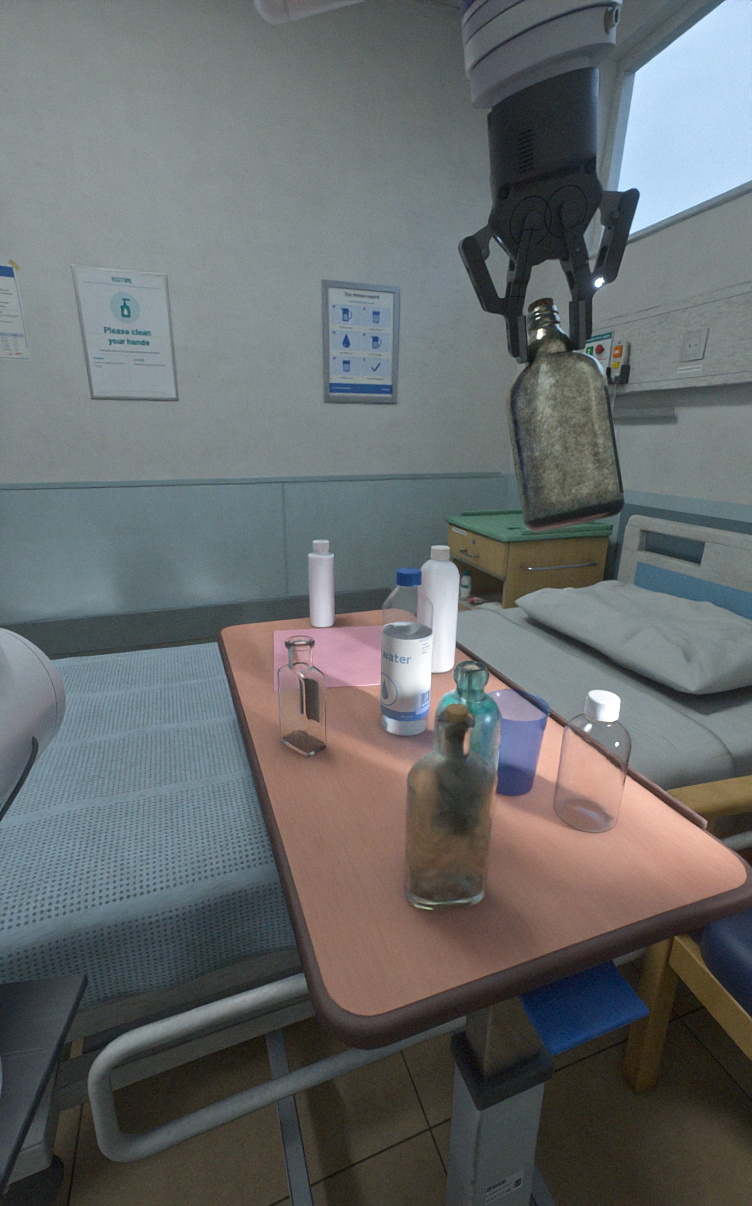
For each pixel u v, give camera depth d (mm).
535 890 459
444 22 2104
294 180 2084
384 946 408
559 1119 1011
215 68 1914
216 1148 969
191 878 718
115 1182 932
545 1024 404
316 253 2181
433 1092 1046
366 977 385
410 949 406
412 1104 1028
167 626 2402
